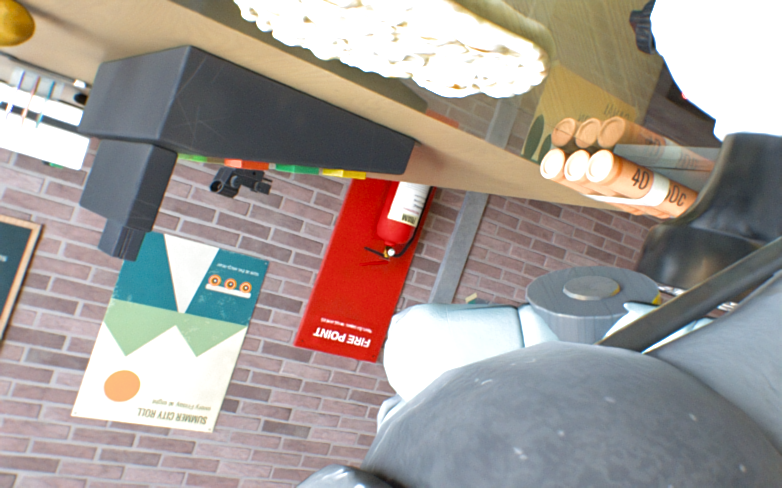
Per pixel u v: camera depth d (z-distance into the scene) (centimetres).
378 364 330.2
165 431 285.6
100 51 80.7
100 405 271.3
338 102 69.6
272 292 299.1
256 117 67.4
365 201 311.5
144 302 273.3
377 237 316.7
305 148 70.3
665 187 58.3
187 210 276.4
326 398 319.6
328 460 324.8
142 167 69.1
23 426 259.6
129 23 62.7
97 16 63.7
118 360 271.9
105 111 79.2
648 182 57.5
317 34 46.3
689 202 59.8
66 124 154.0
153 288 274.2
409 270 330.1
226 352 292.5
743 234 22.1
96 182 80.1
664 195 58.4
